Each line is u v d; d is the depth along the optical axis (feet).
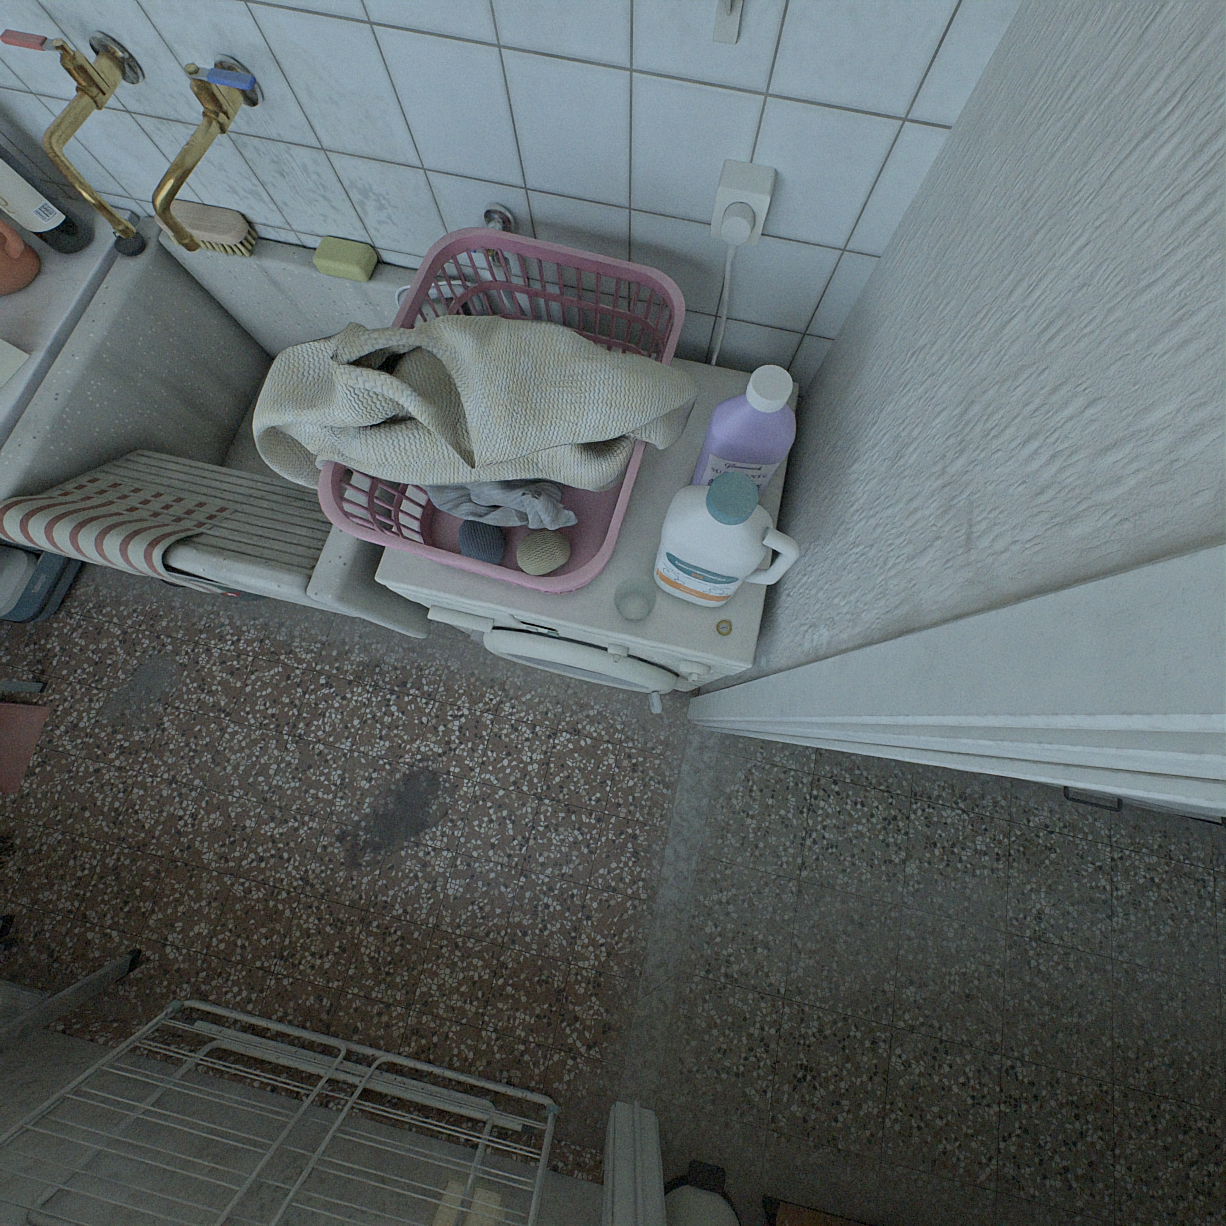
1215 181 0.704
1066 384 0.903
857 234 2.111
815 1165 4.160
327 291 2.936
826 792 4.880
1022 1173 4.165
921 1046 4.376
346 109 2.098
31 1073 3.717
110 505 2.578
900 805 4.860
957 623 0.993
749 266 2.364
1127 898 4.684
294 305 3.129
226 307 3.310
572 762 4.918
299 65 1.979
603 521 2.545
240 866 4.654
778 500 2.606
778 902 4.638
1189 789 0.695
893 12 1.478
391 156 2.249
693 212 2.180
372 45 1.858
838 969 4.512
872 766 4.945
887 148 1.799
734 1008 4.427
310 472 2.054
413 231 2.609
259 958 4.474
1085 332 0.885
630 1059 4.321
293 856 4.681
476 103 1.964
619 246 2.420
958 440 1.221
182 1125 3.601
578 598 2.461
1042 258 1.053
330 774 4.862
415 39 1.810
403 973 4.460
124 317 2.791
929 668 1.053
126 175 2.686
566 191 2.219
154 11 1.914
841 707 1.444
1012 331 1.101
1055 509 0.863
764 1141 4.196
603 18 1.638
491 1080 4.266
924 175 1.853
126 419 2.914
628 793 4.854
